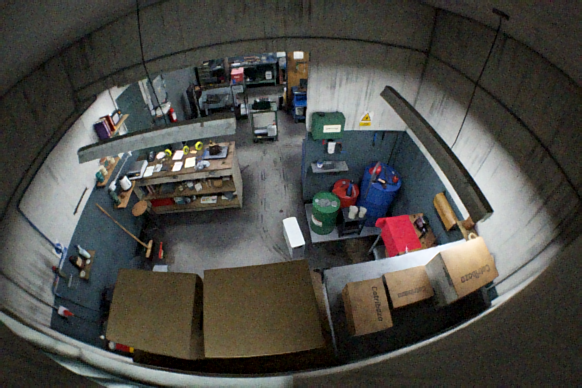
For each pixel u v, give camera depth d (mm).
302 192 4013
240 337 626
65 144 1635
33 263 1054
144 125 3582
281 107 5898
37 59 603
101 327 1841
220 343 609
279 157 4629
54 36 428
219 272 772
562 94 511
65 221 1633
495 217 1412
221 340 615
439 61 1789
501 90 1115
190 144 5038
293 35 1803
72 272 1616
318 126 2461
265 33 1761
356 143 2929
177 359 747
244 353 592
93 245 2089
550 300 132
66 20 342
